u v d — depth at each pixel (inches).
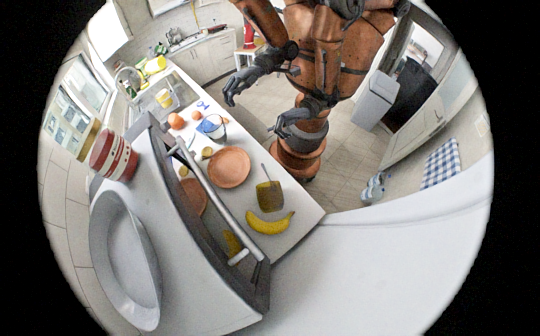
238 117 67.85
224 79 84.19
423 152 28.98
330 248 8.65
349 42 8.94
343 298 3.37
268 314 5.35
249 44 56.33
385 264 3.18
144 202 6.14
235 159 19.04
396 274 2.26
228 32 55.22
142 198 6.23
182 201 6.43
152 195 6.30
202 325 3.41
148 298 3.57
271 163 19.00
